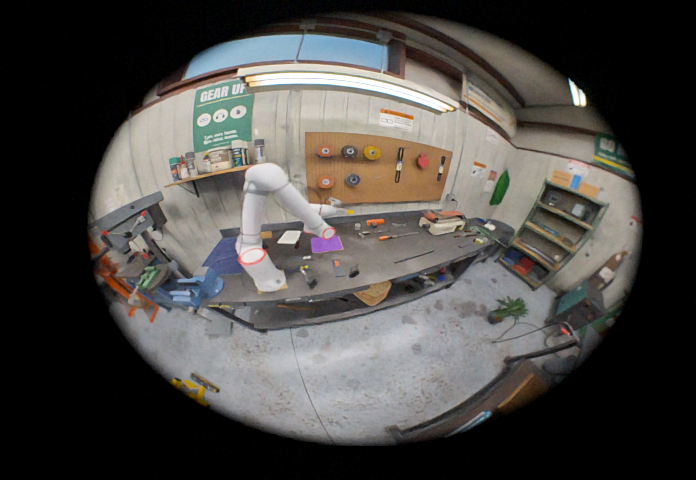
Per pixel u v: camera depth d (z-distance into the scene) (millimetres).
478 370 473
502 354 545
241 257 442
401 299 1167
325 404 290
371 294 980
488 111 871
